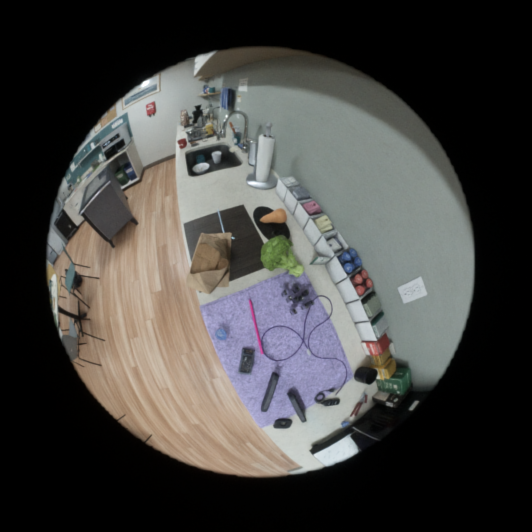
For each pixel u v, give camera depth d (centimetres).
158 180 204.8
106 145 86.7
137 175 184.3
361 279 47.9
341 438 21.6
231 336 47.3
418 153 14.3
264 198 76.1
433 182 14.4
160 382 91.6
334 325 51.9
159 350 106.8
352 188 44.0
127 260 139.9
